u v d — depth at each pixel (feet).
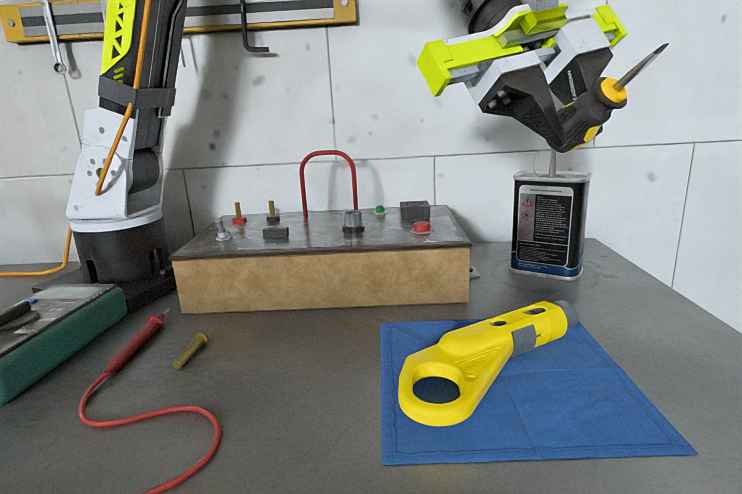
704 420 0.926
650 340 1.223
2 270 2.069
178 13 1.549
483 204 2.076
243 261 1.460
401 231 1.578
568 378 1.076
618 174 2.026
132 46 1.440
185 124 1.990
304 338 1.332
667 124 1.960
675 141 1.981
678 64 1.888
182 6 1.556
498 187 2.052
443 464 0.853
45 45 1.903
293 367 1.190
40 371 1.181
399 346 1.256
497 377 1.095
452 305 1.487
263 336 1.356
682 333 1.249
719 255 2.132
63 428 1.007
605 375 1.081
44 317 1.273
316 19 1.815
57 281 1.745
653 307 1.401
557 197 1.564
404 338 1.296
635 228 2.099
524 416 0.960
